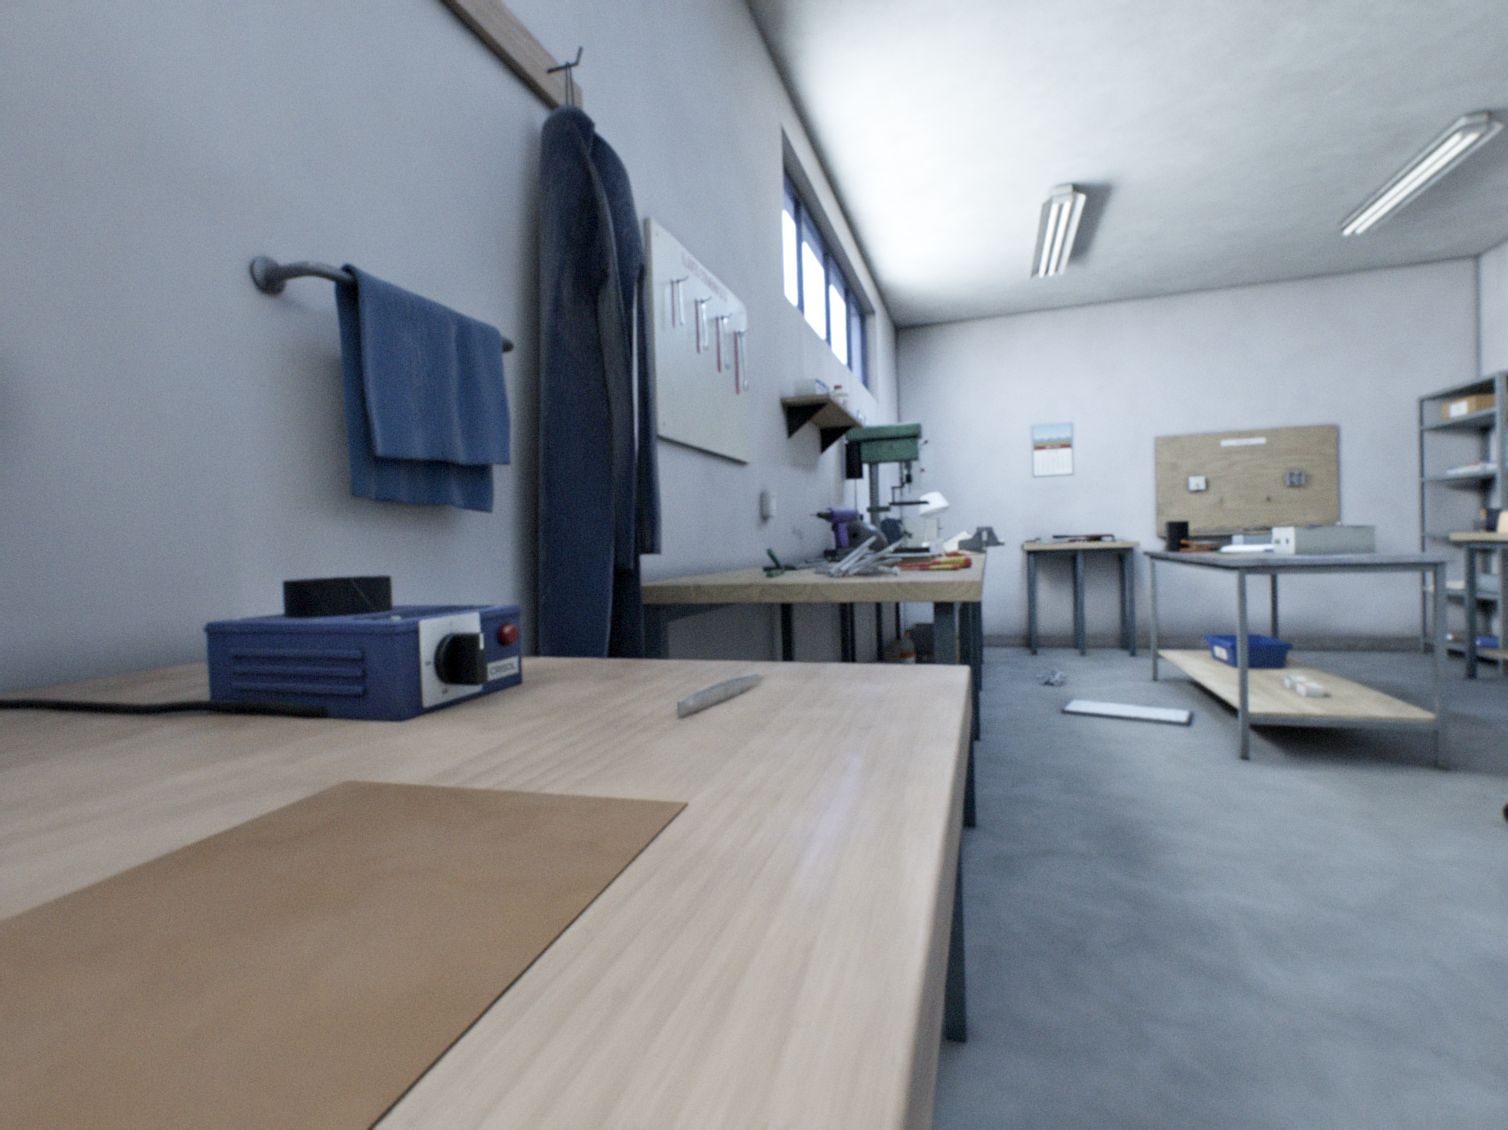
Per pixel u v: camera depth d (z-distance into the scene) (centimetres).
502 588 118.6
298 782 32.0
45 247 61.9
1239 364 571.0
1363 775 279.1
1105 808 254.6
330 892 21.2
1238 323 570.4
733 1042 14.3
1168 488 587.4
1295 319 558.5
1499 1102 120.5
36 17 61.7
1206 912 183.3
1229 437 572.8
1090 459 606.8
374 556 94.1
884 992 15.8
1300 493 559.1
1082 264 513.7
